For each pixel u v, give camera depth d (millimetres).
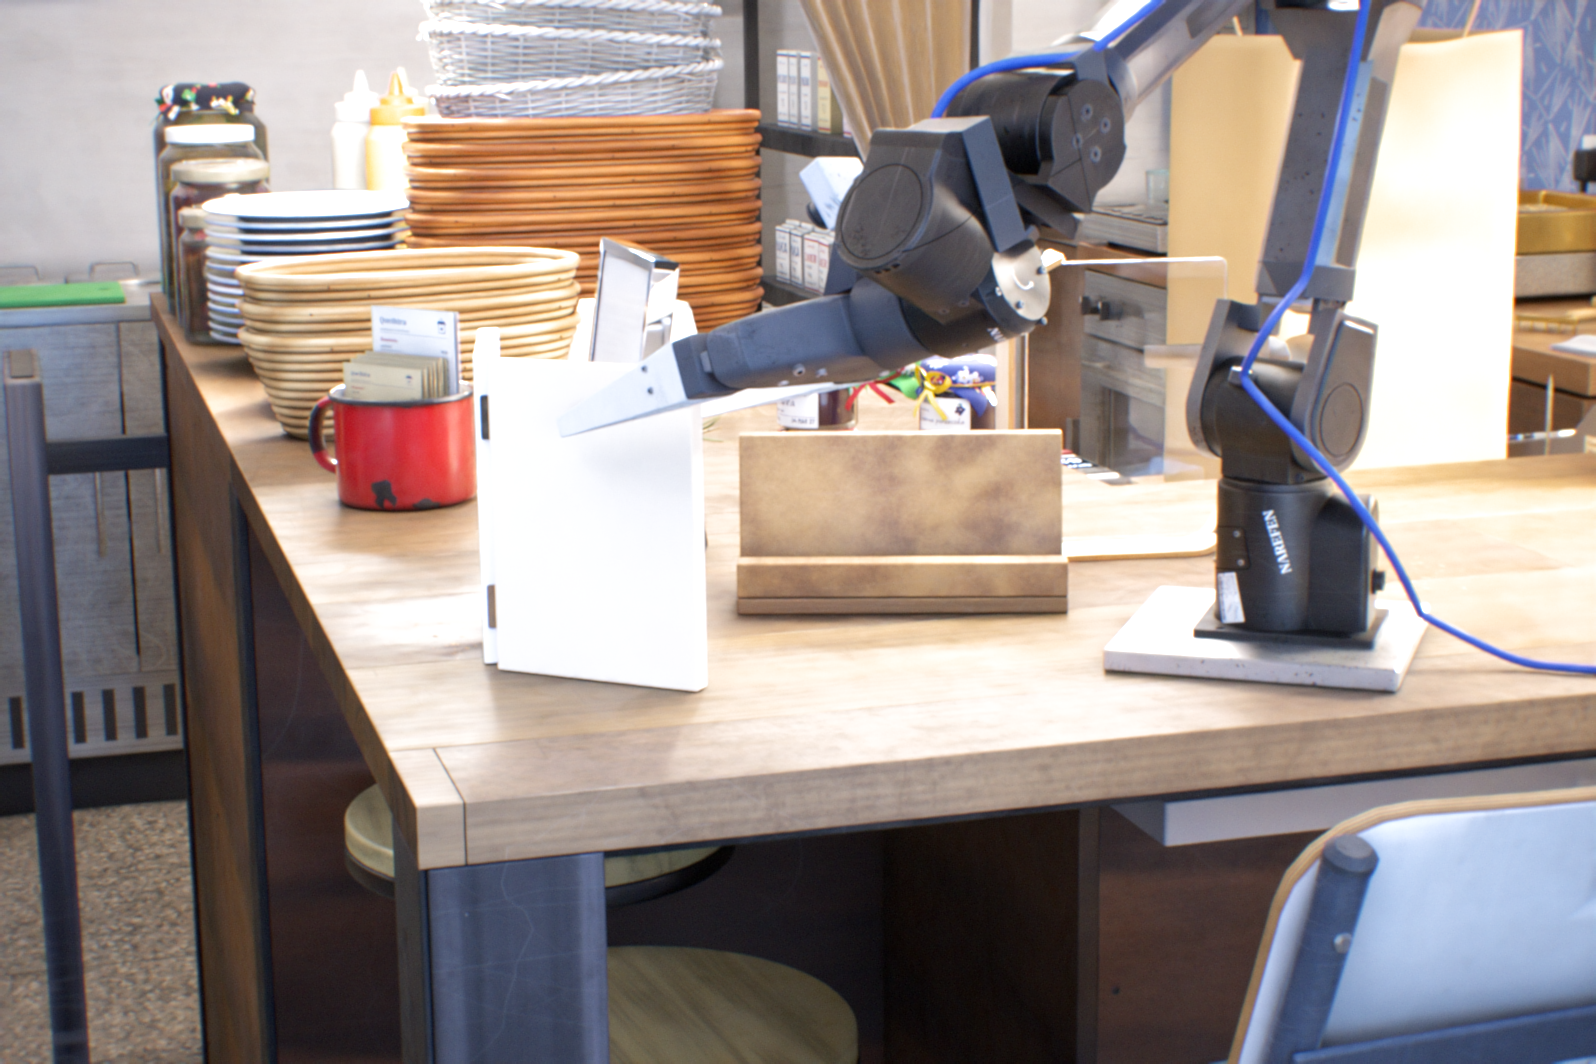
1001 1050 2125
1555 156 4015
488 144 2502
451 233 2521
